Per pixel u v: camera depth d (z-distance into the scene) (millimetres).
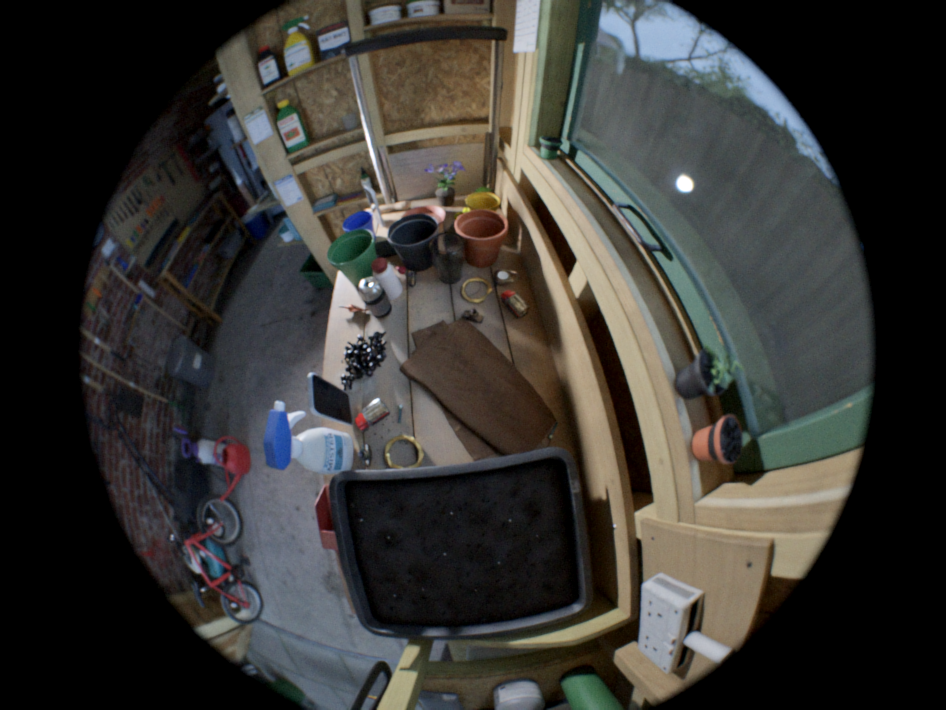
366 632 693
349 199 904
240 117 323
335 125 609
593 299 428
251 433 1200
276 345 1484
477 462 340
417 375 496
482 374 503
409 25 284
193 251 1204
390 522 316
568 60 238
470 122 722
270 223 2240
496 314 578
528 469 356
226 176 1366
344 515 308
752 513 83
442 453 451
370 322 570
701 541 123
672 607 97
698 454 177
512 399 484
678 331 247
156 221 591
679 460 196
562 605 245
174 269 986
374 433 463
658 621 103
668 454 214
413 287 610
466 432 466
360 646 620
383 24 228
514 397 488
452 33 248
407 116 669
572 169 407
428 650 241
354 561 275
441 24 303
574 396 441
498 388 491
